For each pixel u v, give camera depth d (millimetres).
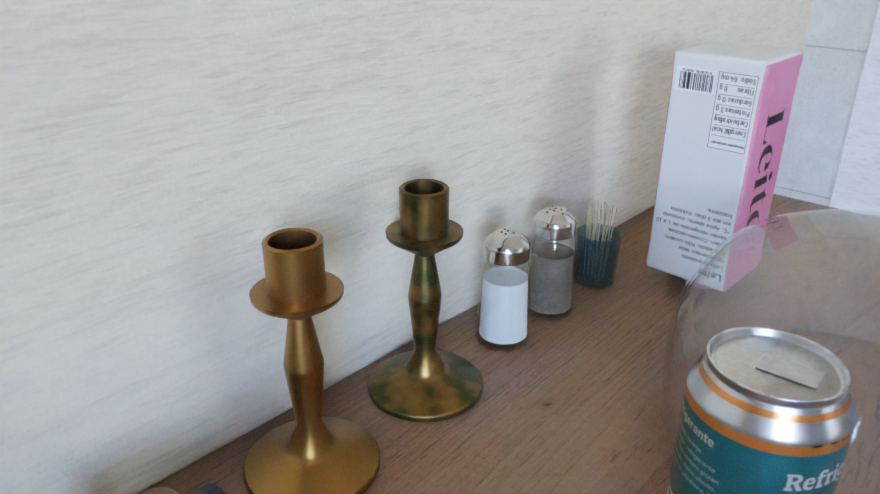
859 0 1795
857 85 1855
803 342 309
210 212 376
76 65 306
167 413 392
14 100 292
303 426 392
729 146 526
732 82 510
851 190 1916
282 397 454
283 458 398
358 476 394
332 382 485
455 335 540
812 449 271
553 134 601
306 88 399
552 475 404
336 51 407
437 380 464
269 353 435
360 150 443
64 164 314
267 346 432
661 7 677
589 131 644
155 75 333
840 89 1885
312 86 402
